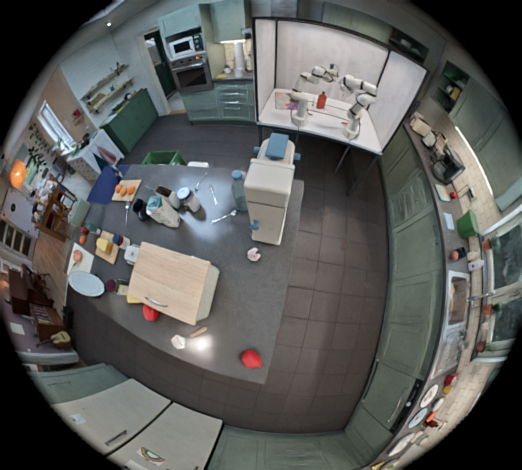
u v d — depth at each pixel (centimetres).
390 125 102.0
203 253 81.3
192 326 68.9
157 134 254.0
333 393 116.7
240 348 65.6
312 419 103.7
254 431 98.0
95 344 124.8
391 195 171.3
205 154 224.2
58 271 158.5
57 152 204.5
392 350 103.8
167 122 267.1
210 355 64.0
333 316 149.6
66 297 143.5
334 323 147.0
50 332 75.1
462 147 75.0
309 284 162.0
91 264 78.1
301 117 121.5
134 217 89.4
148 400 89.6
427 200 106.3
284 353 138.3
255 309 72.1
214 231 85.2
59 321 110.5
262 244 82.6
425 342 69.3
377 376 103.0
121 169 106.1
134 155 237.5
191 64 133.6
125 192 93.6
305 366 132.1
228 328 69.0
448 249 77.6
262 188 41.2
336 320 147.9
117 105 168.0
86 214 92.0
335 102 149.1
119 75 141.2
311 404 113.2
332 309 152.2
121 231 86.3
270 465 40.1
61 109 83.1
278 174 42.4
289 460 46.5
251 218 59.2
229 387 124.0
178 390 118.1
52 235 145.2
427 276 94.0
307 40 89.6
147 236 84.8
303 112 116.6
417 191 121.0
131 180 98.6
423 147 117.5
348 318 147.8
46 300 110.7
